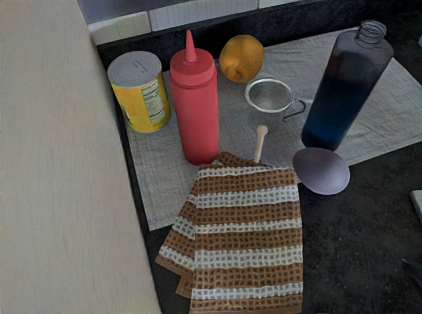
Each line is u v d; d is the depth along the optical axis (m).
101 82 0.431
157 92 0.405
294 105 0.482
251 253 0.335
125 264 0.246
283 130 0.456
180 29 0.492
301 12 0.538
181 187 0.409
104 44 0.479
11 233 0.099
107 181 0.278
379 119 0.461
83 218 0.179
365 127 0.454
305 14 0.544
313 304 0.324
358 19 0.597
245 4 0.504
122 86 0.378
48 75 0.192
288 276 0.324
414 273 0.232
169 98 0.500
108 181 0.282
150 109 0.419
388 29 0.591
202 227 0.354
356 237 0.363
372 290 0.328
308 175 0.366
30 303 0.096
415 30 0.588
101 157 0.283
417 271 0.229
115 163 0.350
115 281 0.202
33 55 0.173
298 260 0.332
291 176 0.365
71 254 0.144
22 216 0.109
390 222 0.371
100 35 0.467
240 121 0.468
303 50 0.557
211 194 0.377
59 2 0.290
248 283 0.318
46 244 0.122
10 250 0.095
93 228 0.192
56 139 0.173
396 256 0.347
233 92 0.502
